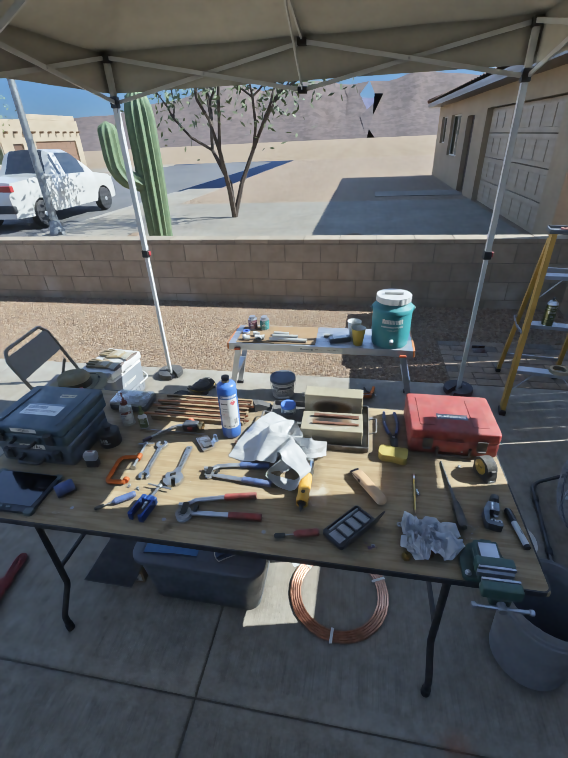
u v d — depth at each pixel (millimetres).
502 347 3735
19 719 1446
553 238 2495
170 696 1488
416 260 4431
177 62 2399
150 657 1603
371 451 1490
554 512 2123
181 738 1385
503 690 1462
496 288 4431
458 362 3523
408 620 1685
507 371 3360
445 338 3936
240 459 1474
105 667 1579
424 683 1429
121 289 5264
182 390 3223
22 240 5153
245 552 1149
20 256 5282
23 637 1688
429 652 1415
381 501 1255
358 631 1647
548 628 1600
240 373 3324
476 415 1478
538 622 1628
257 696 1477
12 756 1359
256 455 1436
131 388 3175
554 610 1556
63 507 1319
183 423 1641
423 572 1075
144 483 1397
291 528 1212
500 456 2499
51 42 2047
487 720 1390
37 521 1274
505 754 1313
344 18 2055
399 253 4425
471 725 1381
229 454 1502
